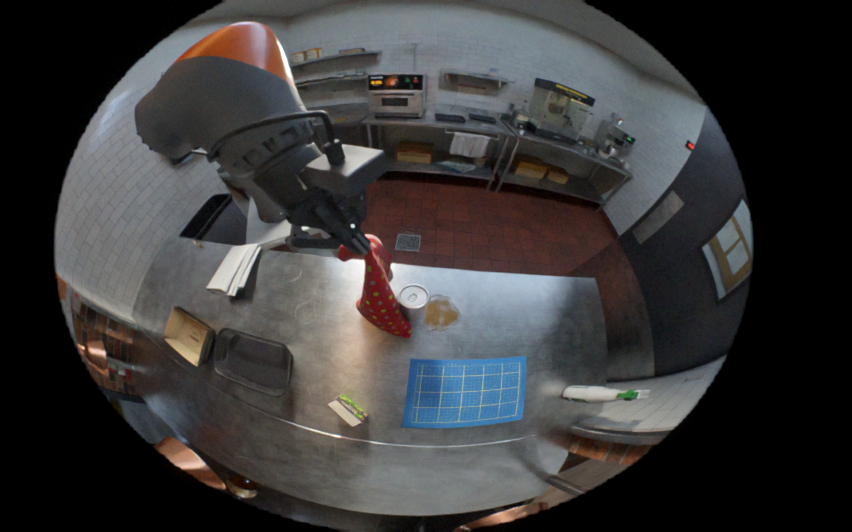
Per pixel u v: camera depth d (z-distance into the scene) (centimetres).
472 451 25.9
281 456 21.0
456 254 174.3
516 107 170.6
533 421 29.8
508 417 31.9
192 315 42.2
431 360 43.8
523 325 48.7
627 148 138.9
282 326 48.2
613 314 76.0
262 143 12.2
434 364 43.1
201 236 96.0
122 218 43.9
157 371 27.0
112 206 33.7
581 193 204.5
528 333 47.1
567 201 228.8
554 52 82.4
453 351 45.4
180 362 33.9
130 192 46.0
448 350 45.6
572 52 70.4
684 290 31.1
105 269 30.9
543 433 26.0
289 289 55.4
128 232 50.3
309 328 48.5
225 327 45.8
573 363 39.4
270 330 47.1
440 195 223.0
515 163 211.7
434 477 19.8
